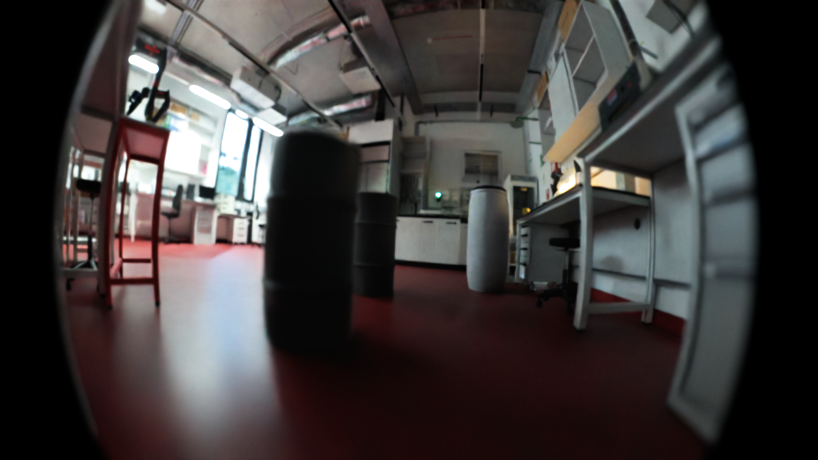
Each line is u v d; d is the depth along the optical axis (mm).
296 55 3344
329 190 786
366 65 3501
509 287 2438
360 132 4777
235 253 3238
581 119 1477
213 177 4388
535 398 509
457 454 361
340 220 834
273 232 729
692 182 205
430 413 501
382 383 628
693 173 196
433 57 3942
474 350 880
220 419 298
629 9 550
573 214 1732
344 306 869
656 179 700
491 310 1497
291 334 715
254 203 6024
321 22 2977
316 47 3266
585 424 339
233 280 1500
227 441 256
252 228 6000
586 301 918
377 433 419
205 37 2263
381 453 362
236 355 568
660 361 394
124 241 1632
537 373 642
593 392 444
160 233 2847
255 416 362
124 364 188
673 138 392
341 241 843
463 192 4699
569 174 2256
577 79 1410
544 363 701
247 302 1101
